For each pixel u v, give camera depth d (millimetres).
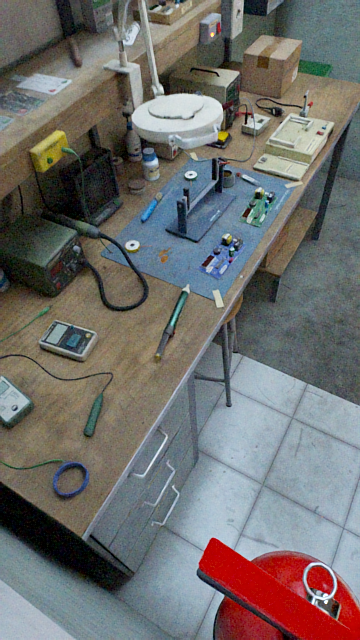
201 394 1911
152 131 716
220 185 1356
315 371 1952
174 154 1516
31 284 1165
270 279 2309
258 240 1253
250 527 1571
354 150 2655
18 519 1628
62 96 926
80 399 968
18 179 854
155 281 1177
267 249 1256
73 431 922
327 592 386
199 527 1579
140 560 1417
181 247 1251
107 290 1166
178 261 1217
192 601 1441
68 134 928
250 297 2239
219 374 1968
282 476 1676
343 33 2240
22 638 249
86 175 1225
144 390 973
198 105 735
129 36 1087
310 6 2228
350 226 2533
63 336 1045
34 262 1068
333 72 2398
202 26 1213
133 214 1358
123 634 585
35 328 1098
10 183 841
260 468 1699
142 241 1276
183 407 1162
